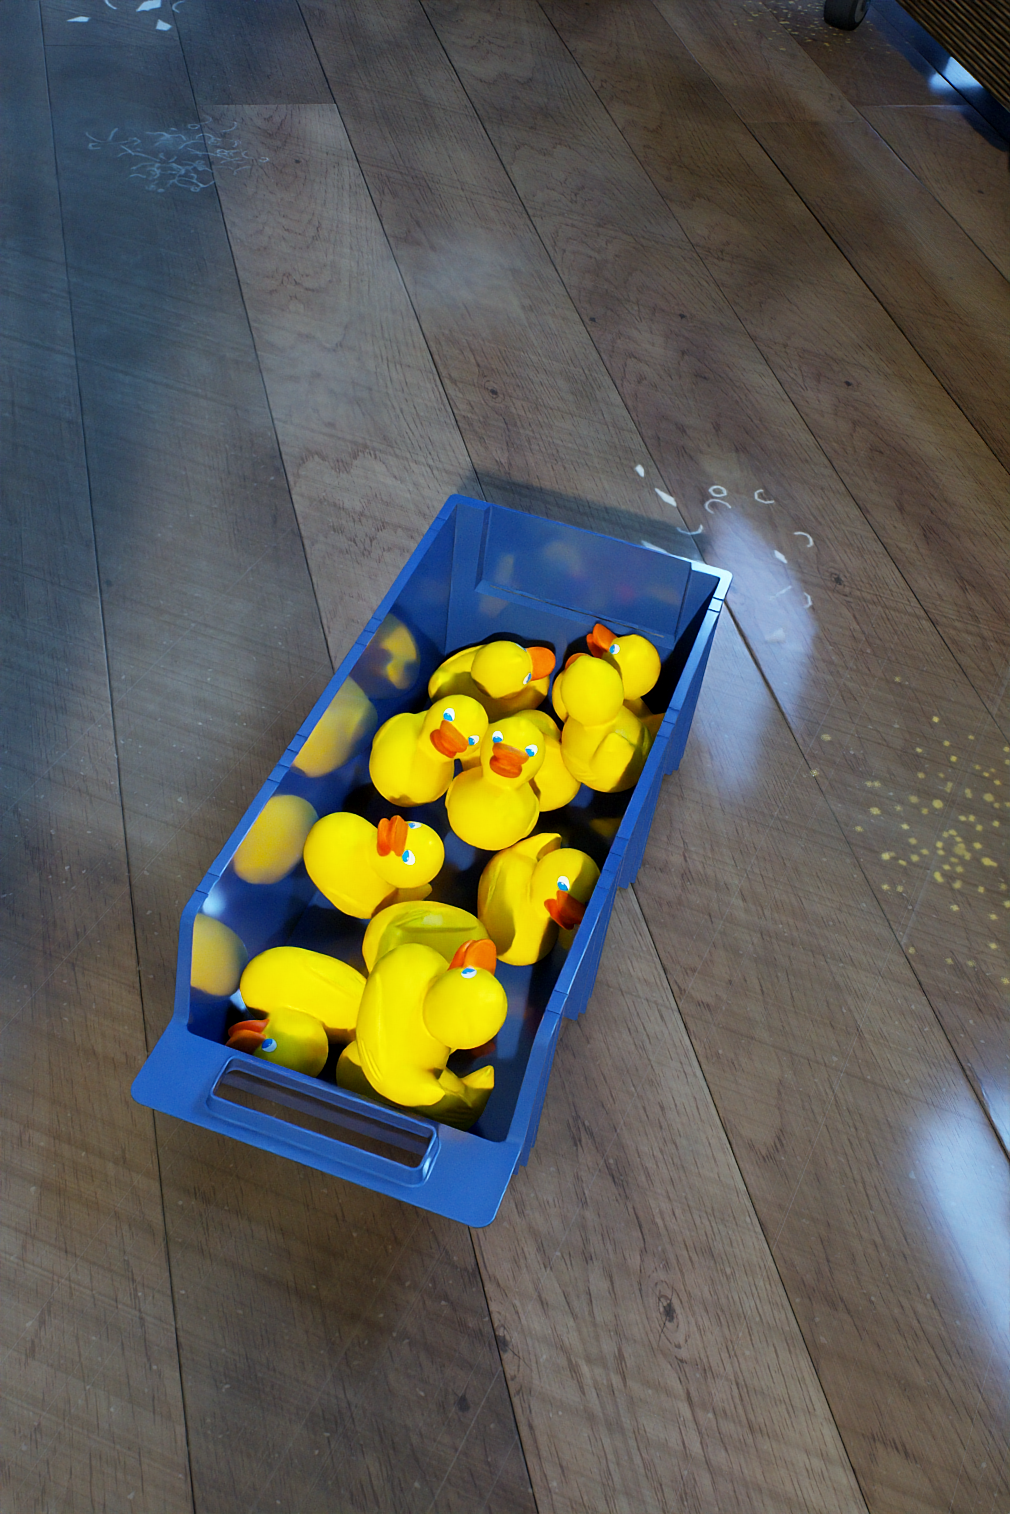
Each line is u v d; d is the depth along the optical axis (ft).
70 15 6.929
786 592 4.555
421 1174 2.817
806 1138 3.293
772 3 7.772
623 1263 3.062
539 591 3.955
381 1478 2.744
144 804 3.775
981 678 4.368
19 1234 2.994
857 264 5.970
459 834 3.488
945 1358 2.985
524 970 3.520
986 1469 2.846
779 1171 3.233
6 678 4.029
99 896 3.570
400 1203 3.110
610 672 3.595
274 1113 3.224
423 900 3.634
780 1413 2.884
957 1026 3.530
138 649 4.148
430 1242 3.058
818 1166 3.249
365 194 6.014
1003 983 3.627
